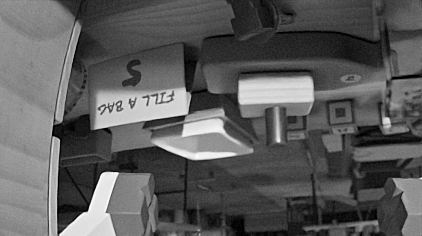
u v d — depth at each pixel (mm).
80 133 387
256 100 292
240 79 292
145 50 282
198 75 349
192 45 291
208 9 243
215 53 278
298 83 299
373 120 551
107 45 258
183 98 291
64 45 152
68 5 147
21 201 122
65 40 152
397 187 107
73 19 156
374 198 2497
